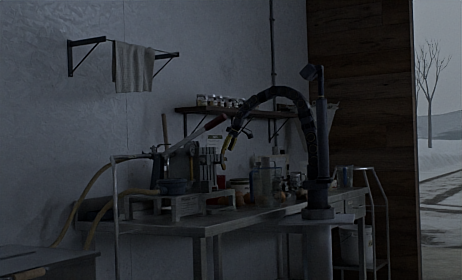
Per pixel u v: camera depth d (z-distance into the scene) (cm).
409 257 448.9
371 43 462.3
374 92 461.4
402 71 450.5
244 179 325.9
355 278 470.4
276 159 401.5
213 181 268.6
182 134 326.5
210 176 266.8
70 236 251.0
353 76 470.1
